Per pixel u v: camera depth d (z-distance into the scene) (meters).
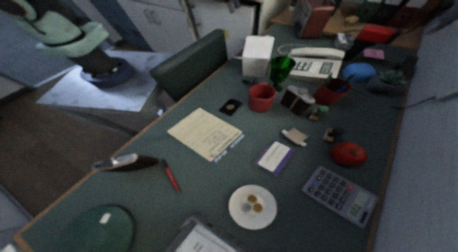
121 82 0.566
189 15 1.104
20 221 0.919
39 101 0.539
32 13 0.350
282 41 0.761
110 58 0.537
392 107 0.520
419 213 0.296
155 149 0.463
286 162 0.416
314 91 0.571
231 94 0.577
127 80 0.578
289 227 0.347
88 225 0.344
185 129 0.497
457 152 0.304
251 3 0.844
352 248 0.324
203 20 1.068
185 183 0.407
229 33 1.065
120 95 0.542
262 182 0.402
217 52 0.642
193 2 0.975
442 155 0.325
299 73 0.574
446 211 0.263
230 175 0.414
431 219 0.274
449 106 0.383
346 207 0.351
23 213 0.984
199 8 0.995
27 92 1.596
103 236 0.330
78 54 0.440
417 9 0.701
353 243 0.328
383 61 0.652
